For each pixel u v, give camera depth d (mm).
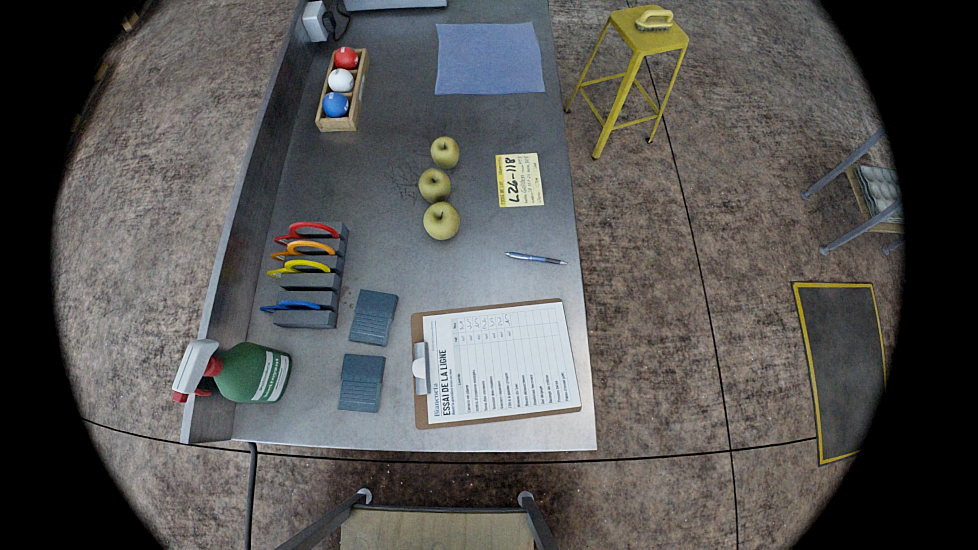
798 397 1523
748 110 2131
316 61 1064
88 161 2085
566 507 1401
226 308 700
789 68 2289
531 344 753
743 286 1723
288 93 932
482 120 969
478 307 783
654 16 1496
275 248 842
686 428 1498
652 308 1692
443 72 1032
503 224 857
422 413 708
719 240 1813
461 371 735
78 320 1686
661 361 1604
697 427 1498
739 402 1529
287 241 821
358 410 696
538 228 852
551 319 771
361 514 1197
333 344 761
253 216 796
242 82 2262
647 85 2195
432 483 1442
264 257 834
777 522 1330
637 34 1449
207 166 2021
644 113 2112
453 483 1441
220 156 2045
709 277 1742
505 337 759
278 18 2498
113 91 2323
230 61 2345
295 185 904
